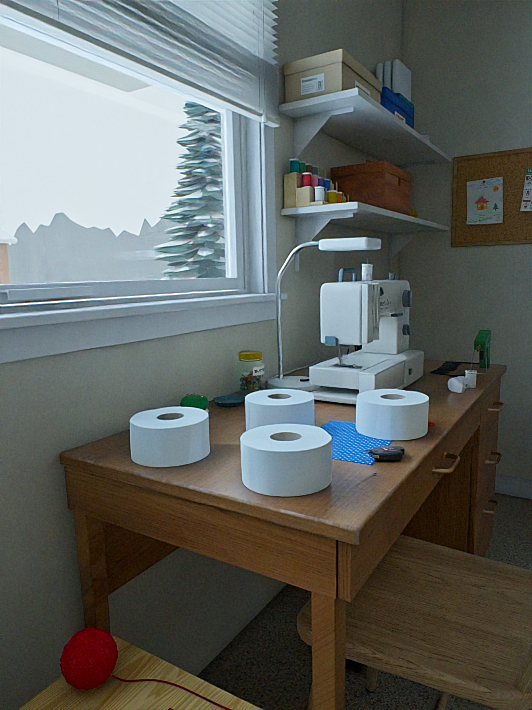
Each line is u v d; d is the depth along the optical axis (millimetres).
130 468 868
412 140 1919
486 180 2298
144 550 1138
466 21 2253
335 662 710
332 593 691
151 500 853
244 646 1492
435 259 2475
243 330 1461
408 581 1025
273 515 712
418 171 2455
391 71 2072
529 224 2236
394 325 1437
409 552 1130
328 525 667
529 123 2186
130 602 1156
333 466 857
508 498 2414
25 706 766
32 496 930
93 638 794
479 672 787
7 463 885
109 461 904
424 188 2452
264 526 736
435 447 956
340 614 713
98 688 798
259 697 1309
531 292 2279
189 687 797
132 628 1167
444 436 1013
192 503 804
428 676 794
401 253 2556
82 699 778
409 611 934
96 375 1034
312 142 1730
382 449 886
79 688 780
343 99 1446
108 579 1055
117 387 1083
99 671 775
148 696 781
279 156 1561
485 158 2288
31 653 949
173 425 873
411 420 976
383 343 1461
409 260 2541
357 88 1408
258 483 756
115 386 1078
